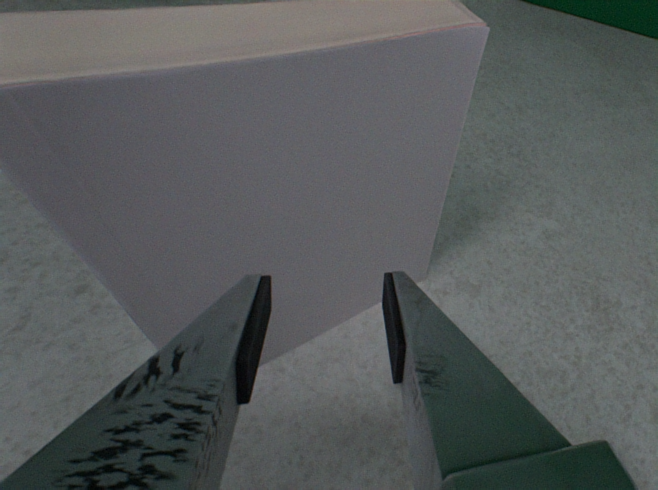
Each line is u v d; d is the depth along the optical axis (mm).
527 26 553
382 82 149
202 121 118
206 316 90
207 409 69
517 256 337
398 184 199
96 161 109
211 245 152
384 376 255
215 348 82
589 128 466
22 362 210
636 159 460
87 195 114
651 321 341
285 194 157
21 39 97
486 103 435
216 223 146
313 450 223
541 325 308
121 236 128
